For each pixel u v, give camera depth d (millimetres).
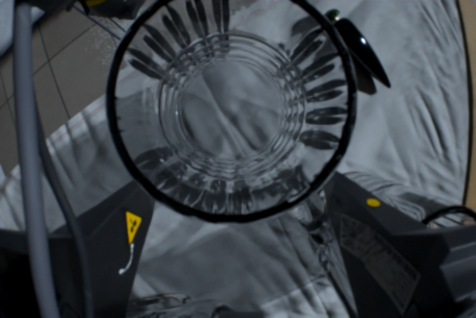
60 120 932
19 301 52
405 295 62
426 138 228
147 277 240
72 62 903
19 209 230
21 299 52
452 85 221
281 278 242
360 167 230
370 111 224
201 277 241
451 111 225
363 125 225
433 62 218
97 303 74
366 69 208
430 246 54
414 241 61
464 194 237
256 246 238
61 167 225
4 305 52
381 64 202
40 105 921
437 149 230
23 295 54
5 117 920
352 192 98
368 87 221
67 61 902
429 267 53
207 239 236
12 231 53
